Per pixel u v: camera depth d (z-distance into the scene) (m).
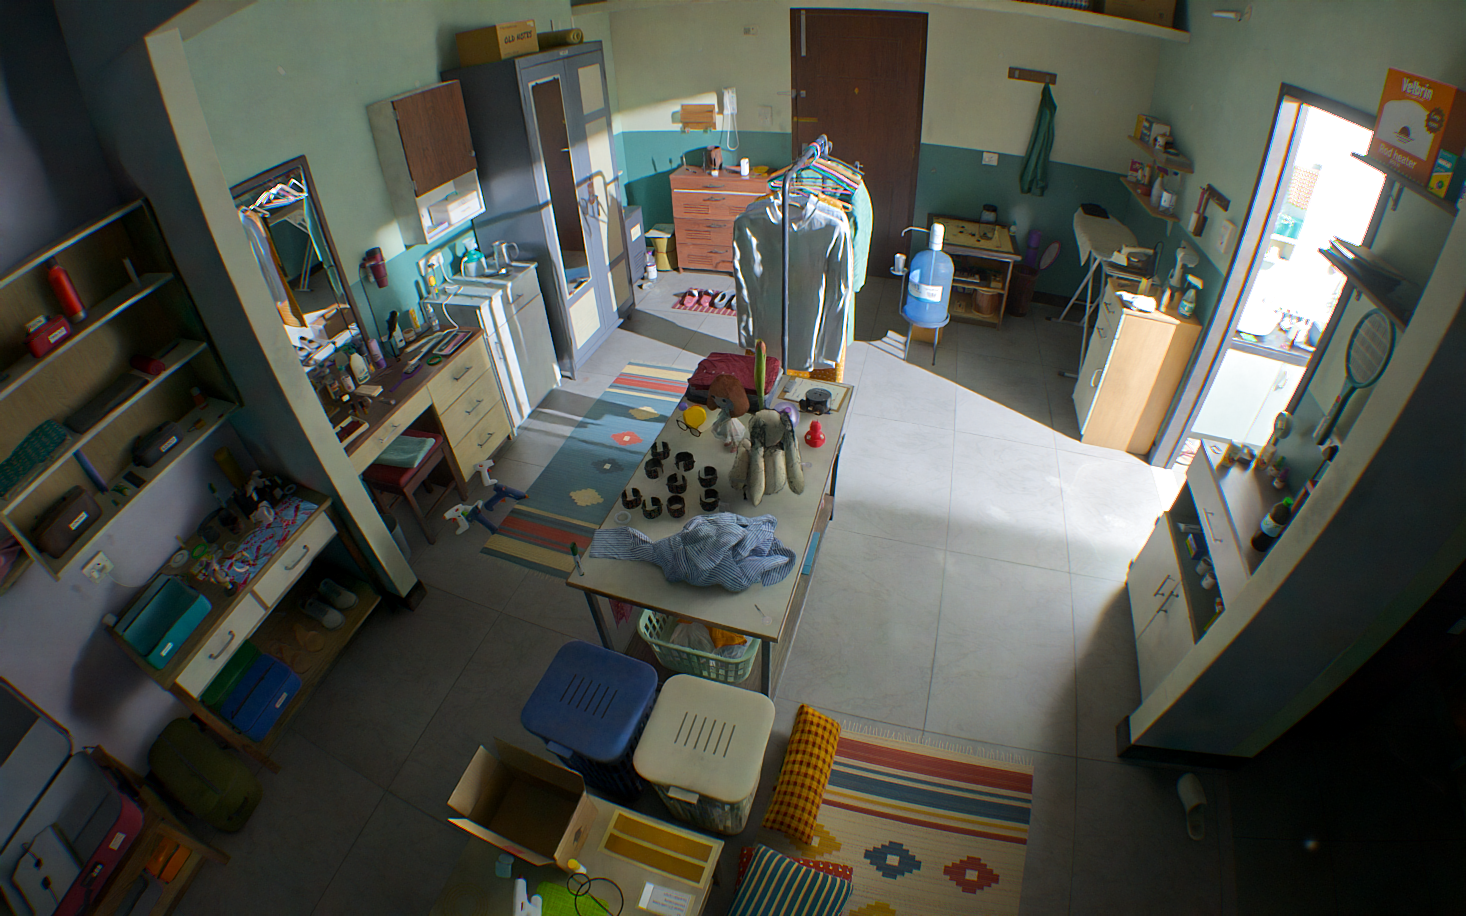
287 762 1.943
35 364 1.148
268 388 1.783
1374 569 1.003
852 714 2.095
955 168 4.040
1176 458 2.861
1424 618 1.117
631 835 1.396
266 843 1.676
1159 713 1.620
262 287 1.596
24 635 1.275
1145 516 2.682
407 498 2.636
